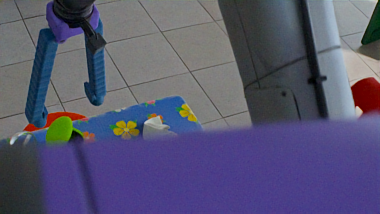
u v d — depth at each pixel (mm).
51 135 1293
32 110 1101
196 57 2887
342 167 124
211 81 2776
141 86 2680
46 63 988
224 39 3026
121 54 2819
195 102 2658
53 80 2621
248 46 461
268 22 434
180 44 2941
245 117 2638
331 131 143
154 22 3043
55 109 2495
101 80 1145
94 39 898
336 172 123
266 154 128
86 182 113
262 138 137
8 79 2581
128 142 136
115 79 2687
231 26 472
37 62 996
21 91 2540
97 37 895
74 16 895
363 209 114
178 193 113
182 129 1494
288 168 123
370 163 127
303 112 441
